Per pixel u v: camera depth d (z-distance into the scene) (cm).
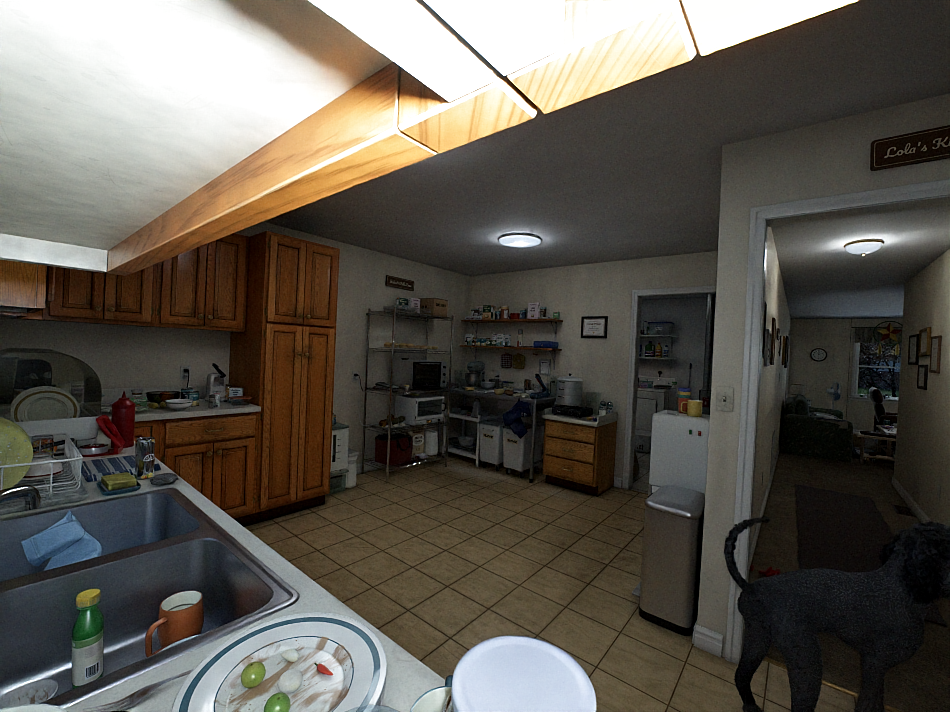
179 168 20.4
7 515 101.1
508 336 519.1
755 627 151.2
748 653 153.8
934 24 116.2
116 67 12.7
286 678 52.0
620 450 431.7
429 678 58.1
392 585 234.8
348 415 426.8
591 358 454.5
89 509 110.0
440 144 12.7
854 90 147.8
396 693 55.3
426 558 267.4
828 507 391.8
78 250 39.5
